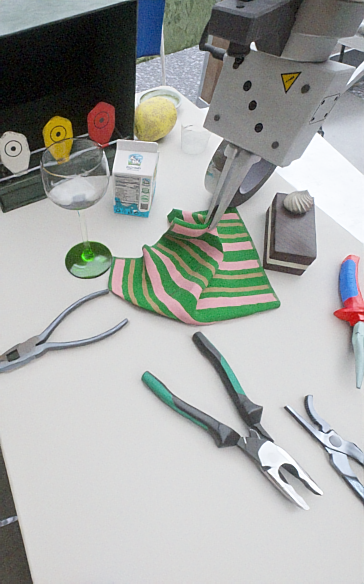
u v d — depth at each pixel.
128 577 0.284
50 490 0.325
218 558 0.284
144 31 0.978
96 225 0.512
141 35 0.981
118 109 0.533
